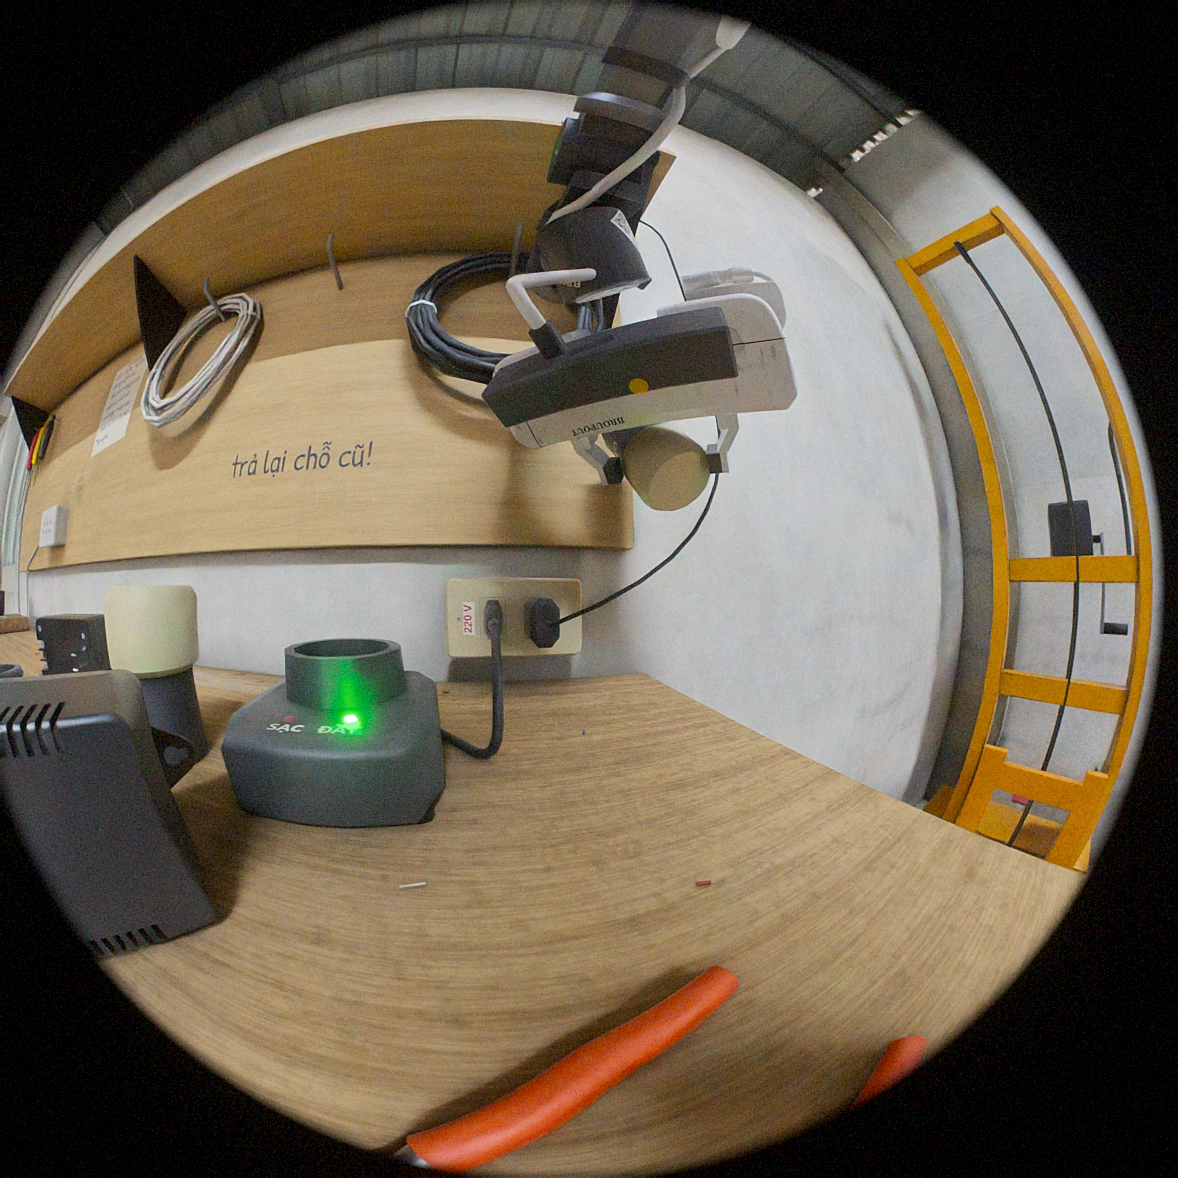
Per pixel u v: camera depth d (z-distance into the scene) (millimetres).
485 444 304
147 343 132
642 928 60
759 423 402
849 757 477
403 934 52
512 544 312
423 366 287
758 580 397
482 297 297
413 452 289
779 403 157
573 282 140
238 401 234
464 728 206
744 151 572
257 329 230
